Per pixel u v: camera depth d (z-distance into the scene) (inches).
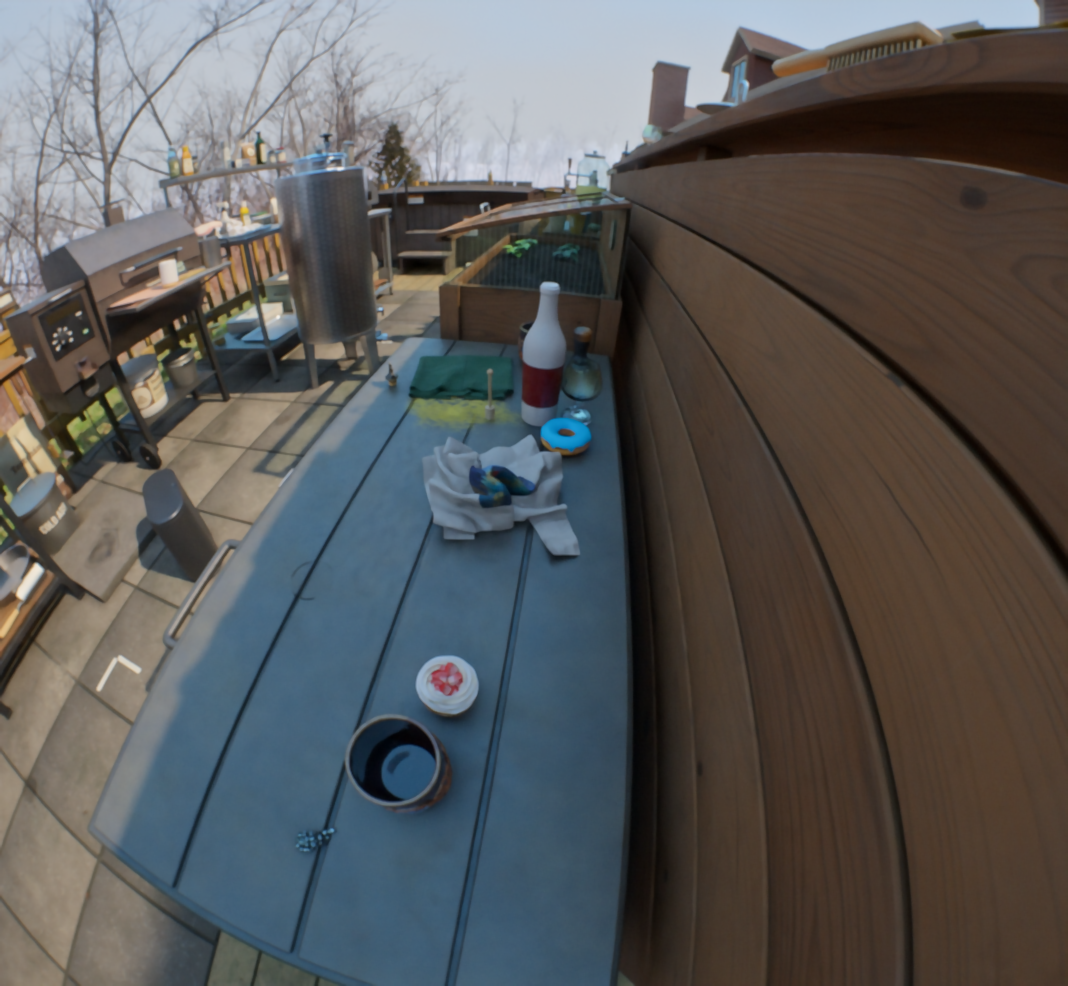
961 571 4.99
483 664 17.68
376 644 17.97
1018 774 2.22
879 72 4.85
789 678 10.21
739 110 13.95
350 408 33.66
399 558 22.08
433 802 11.46
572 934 8.70
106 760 23.74
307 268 65.32
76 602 37.31
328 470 27.37
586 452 30.40
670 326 31.14
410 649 17.96
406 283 153.21
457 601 20.25
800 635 10.26
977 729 3.48
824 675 8.61
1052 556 3.01
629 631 19.56
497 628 19.20
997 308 4.14
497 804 12.81
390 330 112.01
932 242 5.63
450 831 11.81
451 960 7.76
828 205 9.67
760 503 14.48
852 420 9.29
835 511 9.75
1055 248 2.46
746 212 16.31
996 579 4.08
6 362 26.36
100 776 22.05
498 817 12.40
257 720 14.07
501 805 12.79
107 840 7.40
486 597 20.55
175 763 11.40
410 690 16.38
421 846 11.21
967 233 4.51
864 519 8.41
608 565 22.49
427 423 32.31
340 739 14.19
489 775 13.92
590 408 35.29
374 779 12.60
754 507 14.94
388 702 15.82
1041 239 2.71
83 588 38.56
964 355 5.20
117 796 9.10
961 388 5.35
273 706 14.75
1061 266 2.43
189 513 41.28
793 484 12.27
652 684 23.62
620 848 11.39
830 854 5.50
